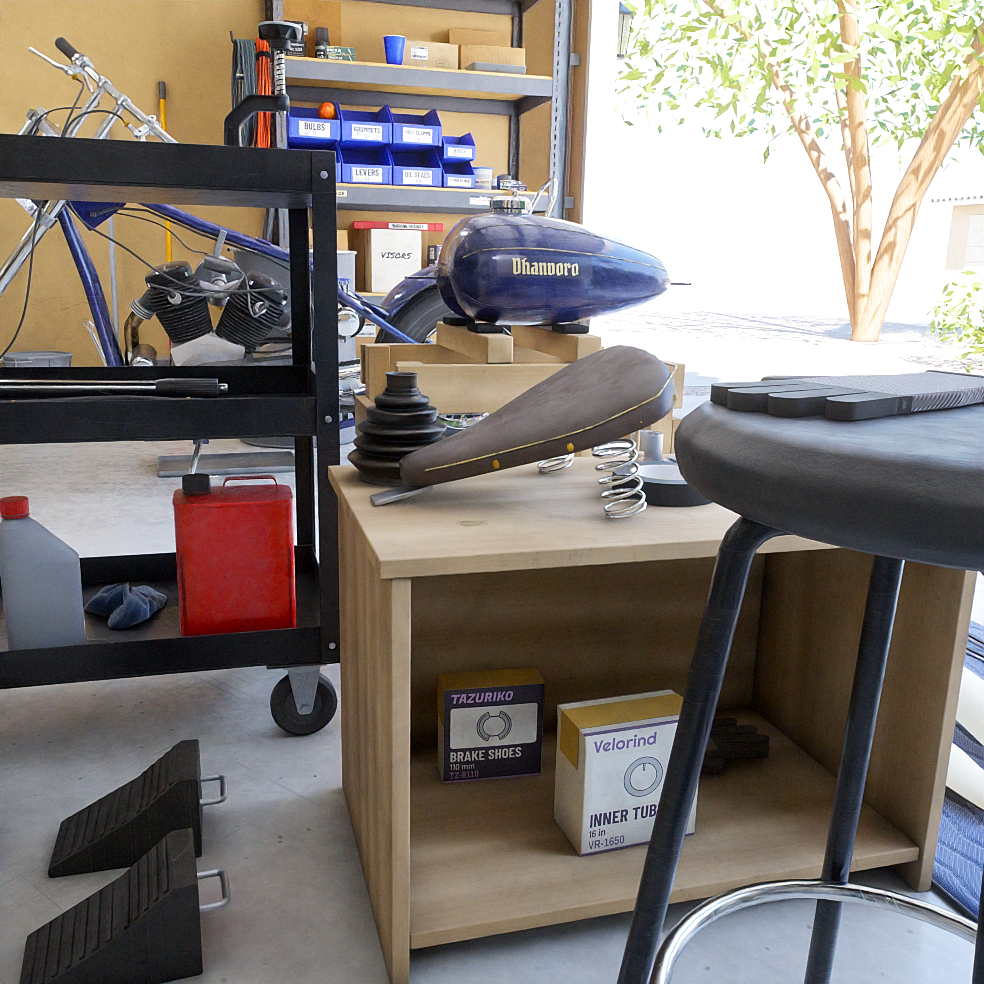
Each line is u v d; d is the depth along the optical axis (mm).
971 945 1019
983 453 449
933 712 1065
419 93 4510
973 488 417
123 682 1598
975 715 1439
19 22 4061
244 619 1365
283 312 3036
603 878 1024
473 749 1197
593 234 1480
